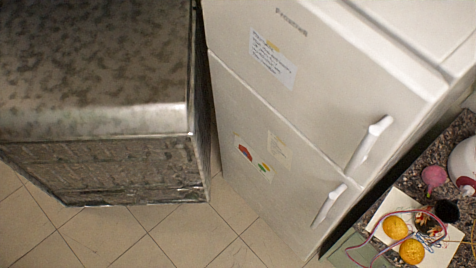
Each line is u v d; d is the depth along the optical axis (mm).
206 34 1182
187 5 1609
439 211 1315
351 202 1166
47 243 2158
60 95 1428
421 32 718
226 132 1658
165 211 2236
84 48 1515
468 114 1512
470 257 1290
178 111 1422
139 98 1425
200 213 2233
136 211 2235
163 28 1559
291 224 1799
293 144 1211
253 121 1343
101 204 2181
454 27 723
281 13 827
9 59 1492
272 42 928
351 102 840
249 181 1878
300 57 879
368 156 926
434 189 1386
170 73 1470
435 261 1283
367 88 770
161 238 2173
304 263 2124
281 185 1552
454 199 1264
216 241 2169
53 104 1412
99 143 1528
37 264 2111
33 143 1501
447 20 730
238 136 1567
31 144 1508
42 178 1836
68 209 2237
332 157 1069
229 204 2256
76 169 1740
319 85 892
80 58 1496
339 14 739
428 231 1264
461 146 1357
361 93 794
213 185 2303
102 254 2136
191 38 1625
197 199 2192
